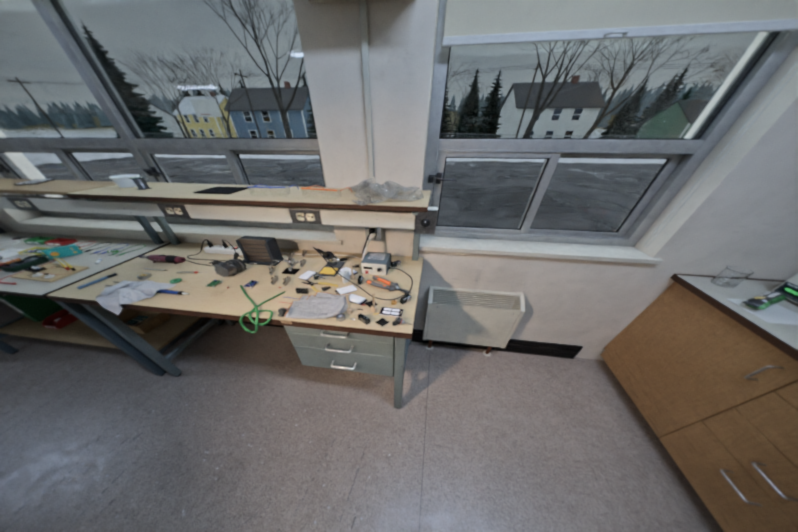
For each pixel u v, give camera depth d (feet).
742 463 2.801
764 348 2.739
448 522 3.163
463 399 4.610
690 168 3.162
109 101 3.689
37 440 4.011
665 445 3.651
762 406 2.699
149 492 3.431
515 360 5.390
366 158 3.277
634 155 3.258
